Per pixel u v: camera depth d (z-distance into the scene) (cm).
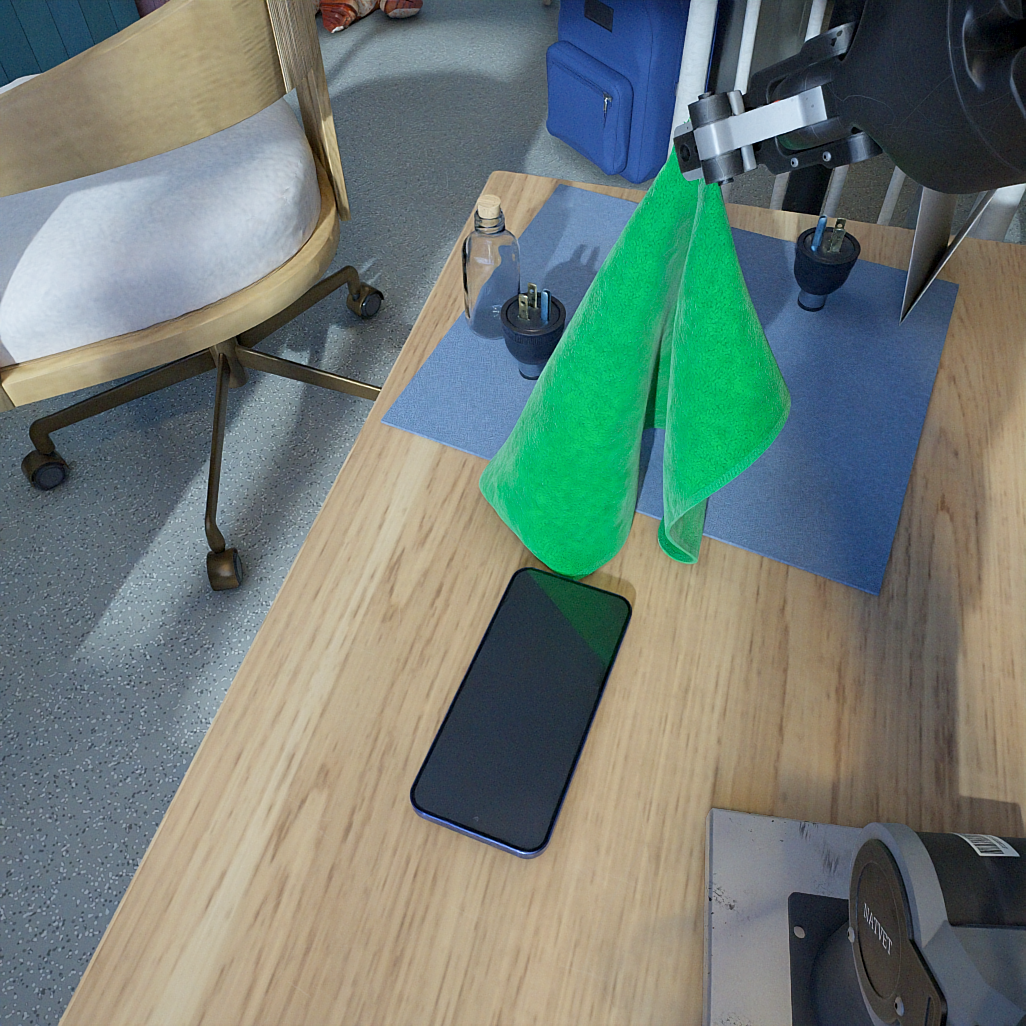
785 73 29.1
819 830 41.4
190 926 40.6
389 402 60.5
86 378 108.0
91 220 105.3
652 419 55.5
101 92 86.7
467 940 40.1
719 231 37.4
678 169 37.8
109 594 139.1
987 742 45.4
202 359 147.1
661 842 42.6
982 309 65.6
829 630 49.5
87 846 115.7
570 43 195.1
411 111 225.3
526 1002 38.6
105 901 111.6
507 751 44.5
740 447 41.0
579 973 39.2
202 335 111.4
